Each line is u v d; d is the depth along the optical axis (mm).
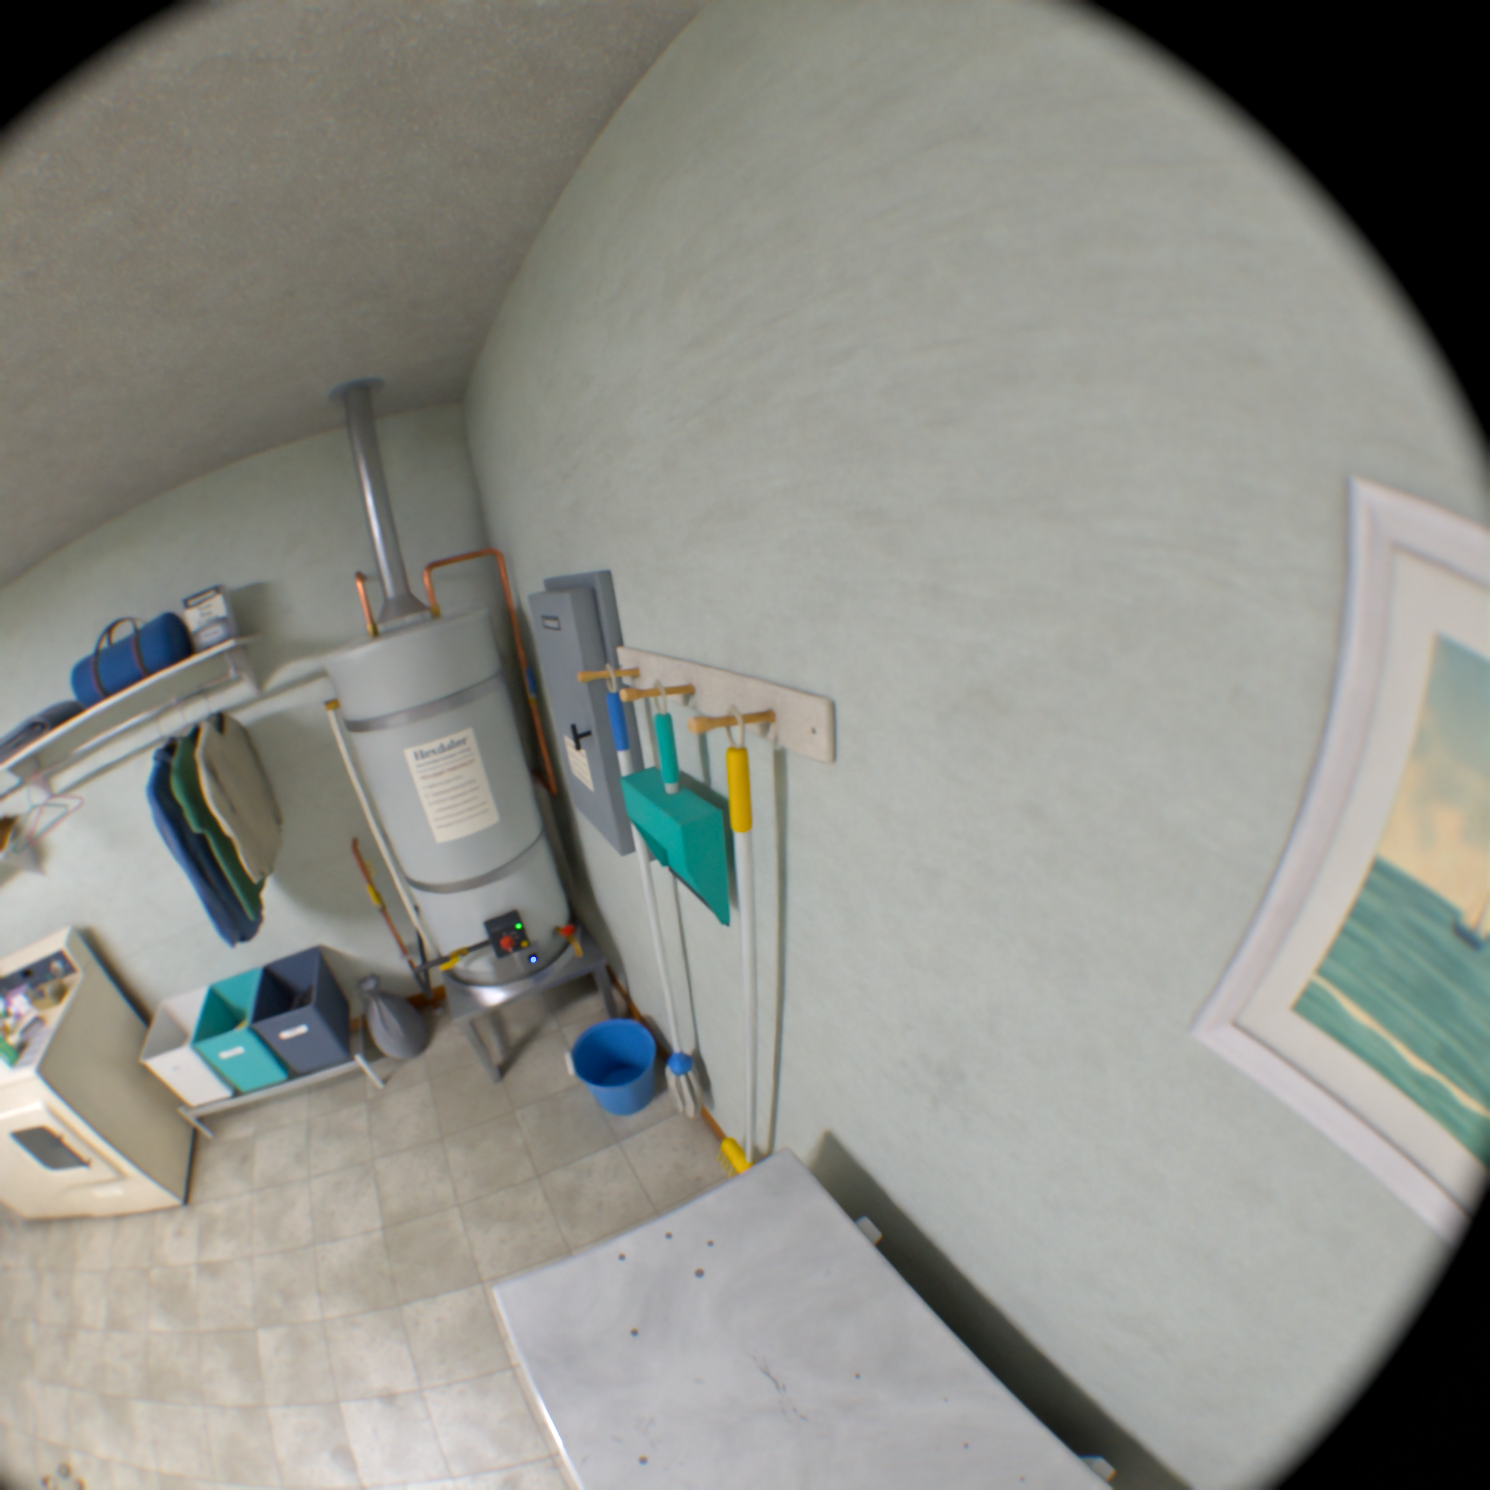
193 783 1188
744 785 586
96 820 1338
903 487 325
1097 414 165
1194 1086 203
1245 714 153
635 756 1036
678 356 471
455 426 1468
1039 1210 360
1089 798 276
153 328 374
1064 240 103
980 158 94
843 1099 728
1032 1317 351
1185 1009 216
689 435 528
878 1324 430
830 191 198
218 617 1238
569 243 514
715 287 364
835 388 328
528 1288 562
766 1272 545
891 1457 245
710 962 1087
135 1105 1265
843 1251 546
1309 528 77
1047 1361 305
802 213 232
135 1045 1441
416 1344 931
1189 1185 189
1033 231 114
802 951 722
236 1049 1529
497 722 1469
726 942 971
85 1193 970
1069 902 310
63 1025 1050
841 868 581
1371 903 77
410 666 1240
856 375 303
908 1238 626
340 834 1858
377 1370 830
